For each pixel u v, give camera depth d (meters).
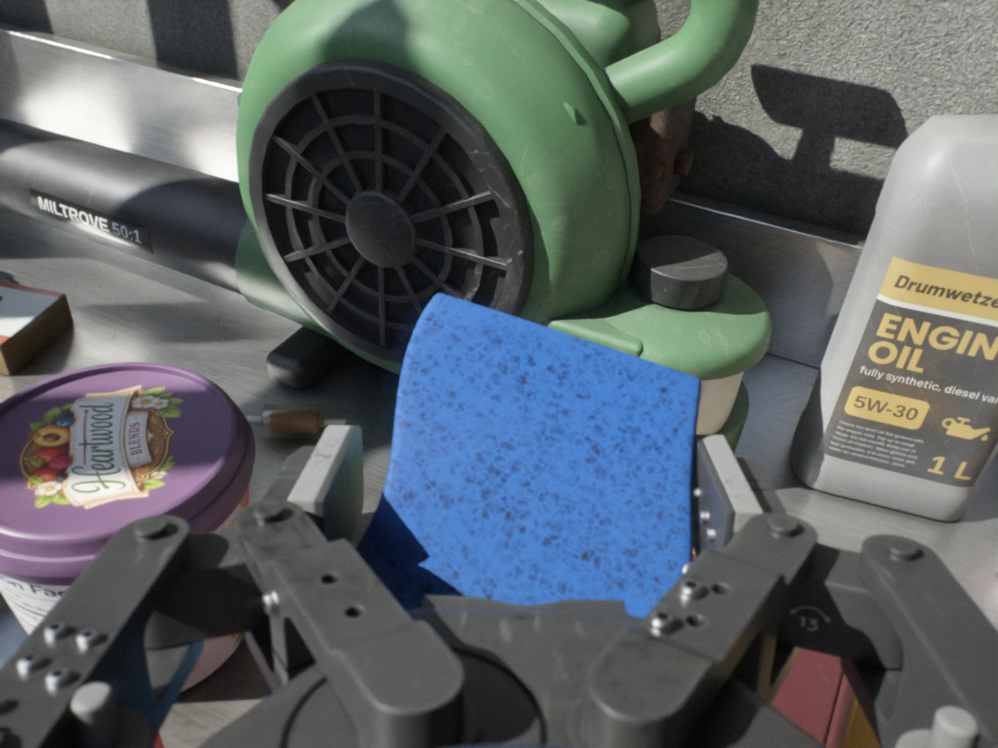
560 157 0.401
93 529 0.298
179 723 0.362
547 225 0.413
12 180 0.599
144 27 0.737
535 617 0.124
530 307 0.443
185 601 0.141
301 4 0.431
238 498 0.338
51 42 0.764
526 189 0.406
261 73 0.441
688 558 0.172
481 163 0.400
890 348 0.441
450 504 0.172
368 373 0.568
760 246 0.582
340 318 0.502
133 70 0.739
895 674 0.141
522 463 0.176
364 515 0.466
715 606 0.117
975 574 0.464
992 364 0.430
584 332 0.440
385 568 0.167
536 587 0.168
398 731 0.095
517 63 0.393
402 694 0.096
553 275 0.428
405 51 0.395
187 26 0.717
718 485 0.163
